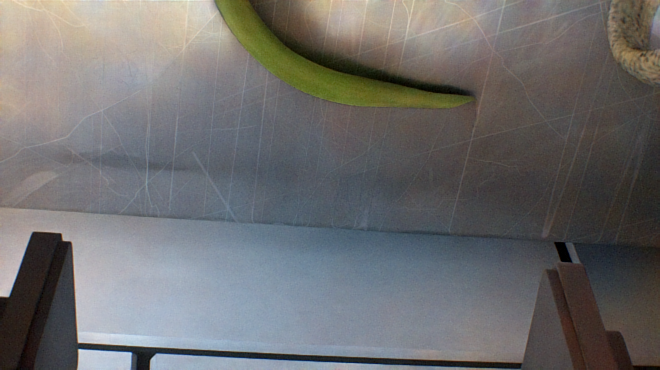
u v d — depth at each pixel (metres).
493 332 0.379
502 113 0.372
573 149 0.382
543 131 0.377
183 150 0.369
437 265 0.404
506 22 0.353
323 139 0.372
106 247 0.386
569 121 0.376
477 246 0.417
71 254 0.208
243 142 0.370
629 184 0.393
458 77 0.363
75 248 0.384
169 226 0.401
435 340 0.372
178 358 0.349
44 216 0.395
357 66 0.357
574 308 0.198
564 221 0.400
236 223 0.408
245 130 0.367
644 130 0.380
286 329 0.366
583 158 0.385
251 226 0.407
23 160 0.366
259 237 0.403
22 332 0.180
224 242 0.398
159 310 0.365
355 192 0.385
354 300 0.383
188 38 0.347
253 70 0.355
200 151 0.370
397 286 0.392
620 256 0.424
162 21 0.343
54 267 0.198
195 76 0.354
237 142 0.370
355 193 0.385
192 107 0.361
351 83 0.352
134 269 0.379
